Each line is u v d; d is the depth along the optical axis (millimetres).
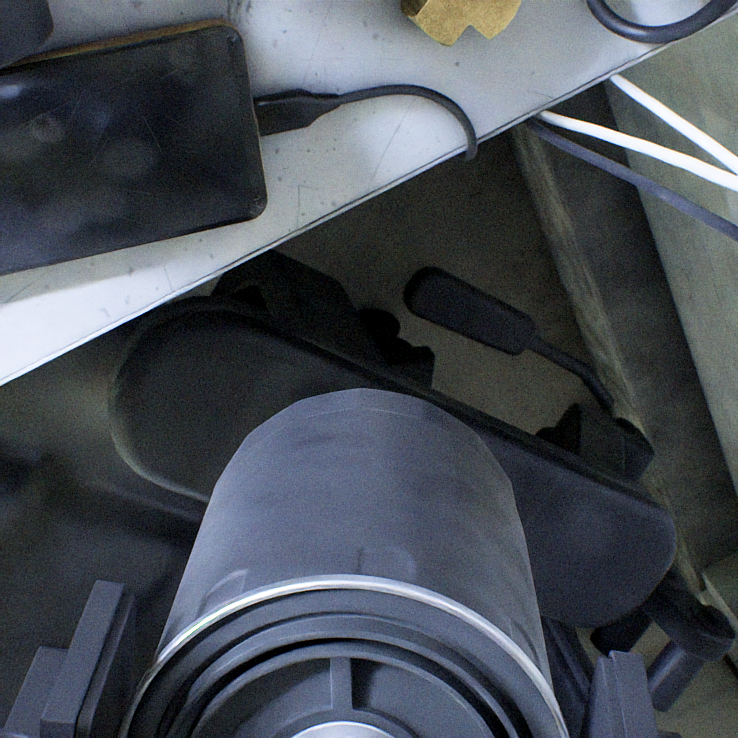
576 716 862
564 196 1291
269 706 249
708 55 730
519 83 525
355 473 291
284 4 488
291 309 805
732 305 1185
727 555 1563
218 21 479
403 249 1417
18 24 407
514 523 318
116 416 635
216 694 246
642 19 525
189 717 250
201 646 245
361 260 1410
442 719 249
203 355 627
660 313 1382
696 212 397
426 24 486
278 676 248
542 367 1530
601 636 957
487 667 245
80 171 488
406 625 244
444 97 513
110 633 239
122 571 896
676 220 1223
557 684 880
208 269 529
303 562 252
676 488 1496
